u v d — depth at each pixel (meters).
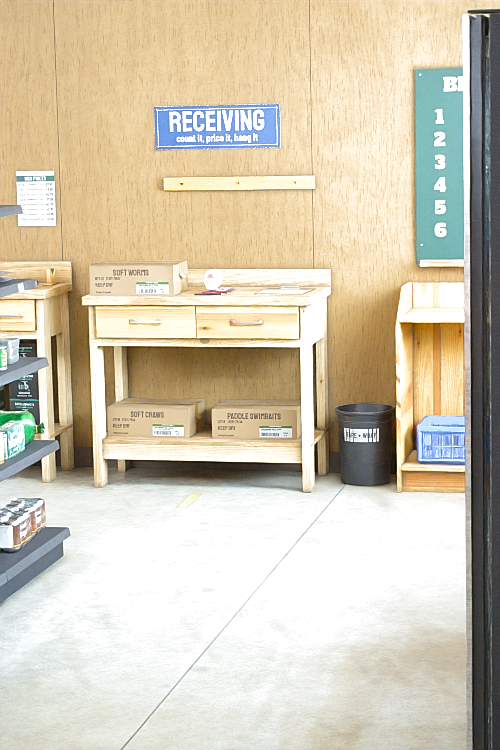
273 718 5.154
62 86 8.636
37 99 8.672
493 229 4.216
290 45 8.370
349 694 5.350
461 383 8.409
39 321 8.419
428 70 8.231
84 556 7.091
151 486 8.390
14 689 5.466
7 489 8.394
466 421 4.294
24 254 8.799
